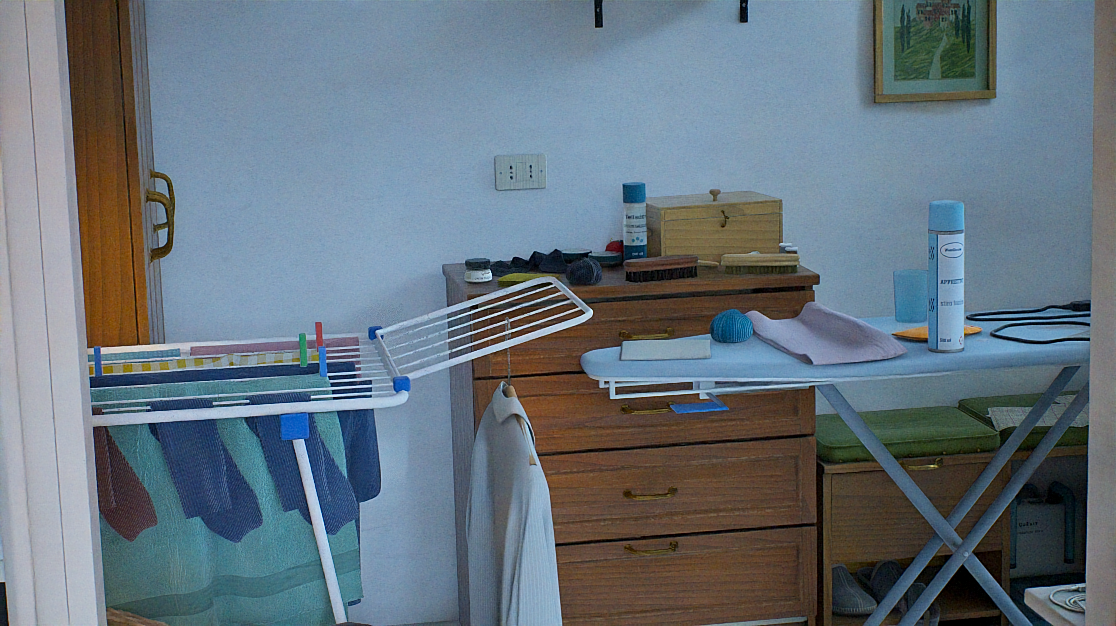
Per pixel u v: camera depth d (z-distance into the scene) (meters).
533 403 4.380
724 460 4.471
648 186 4.794
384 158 4.677
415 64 4.655
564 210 4.769
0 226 1.682
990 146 4.924
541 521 3.018
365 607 4.841
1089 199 4.990
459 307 3.416
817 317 3.546
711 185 4.820
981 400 4.948
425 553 4.845
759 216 4.619
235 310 4.674
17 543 1.726
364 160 4.670
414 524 4.829
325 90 4.629
